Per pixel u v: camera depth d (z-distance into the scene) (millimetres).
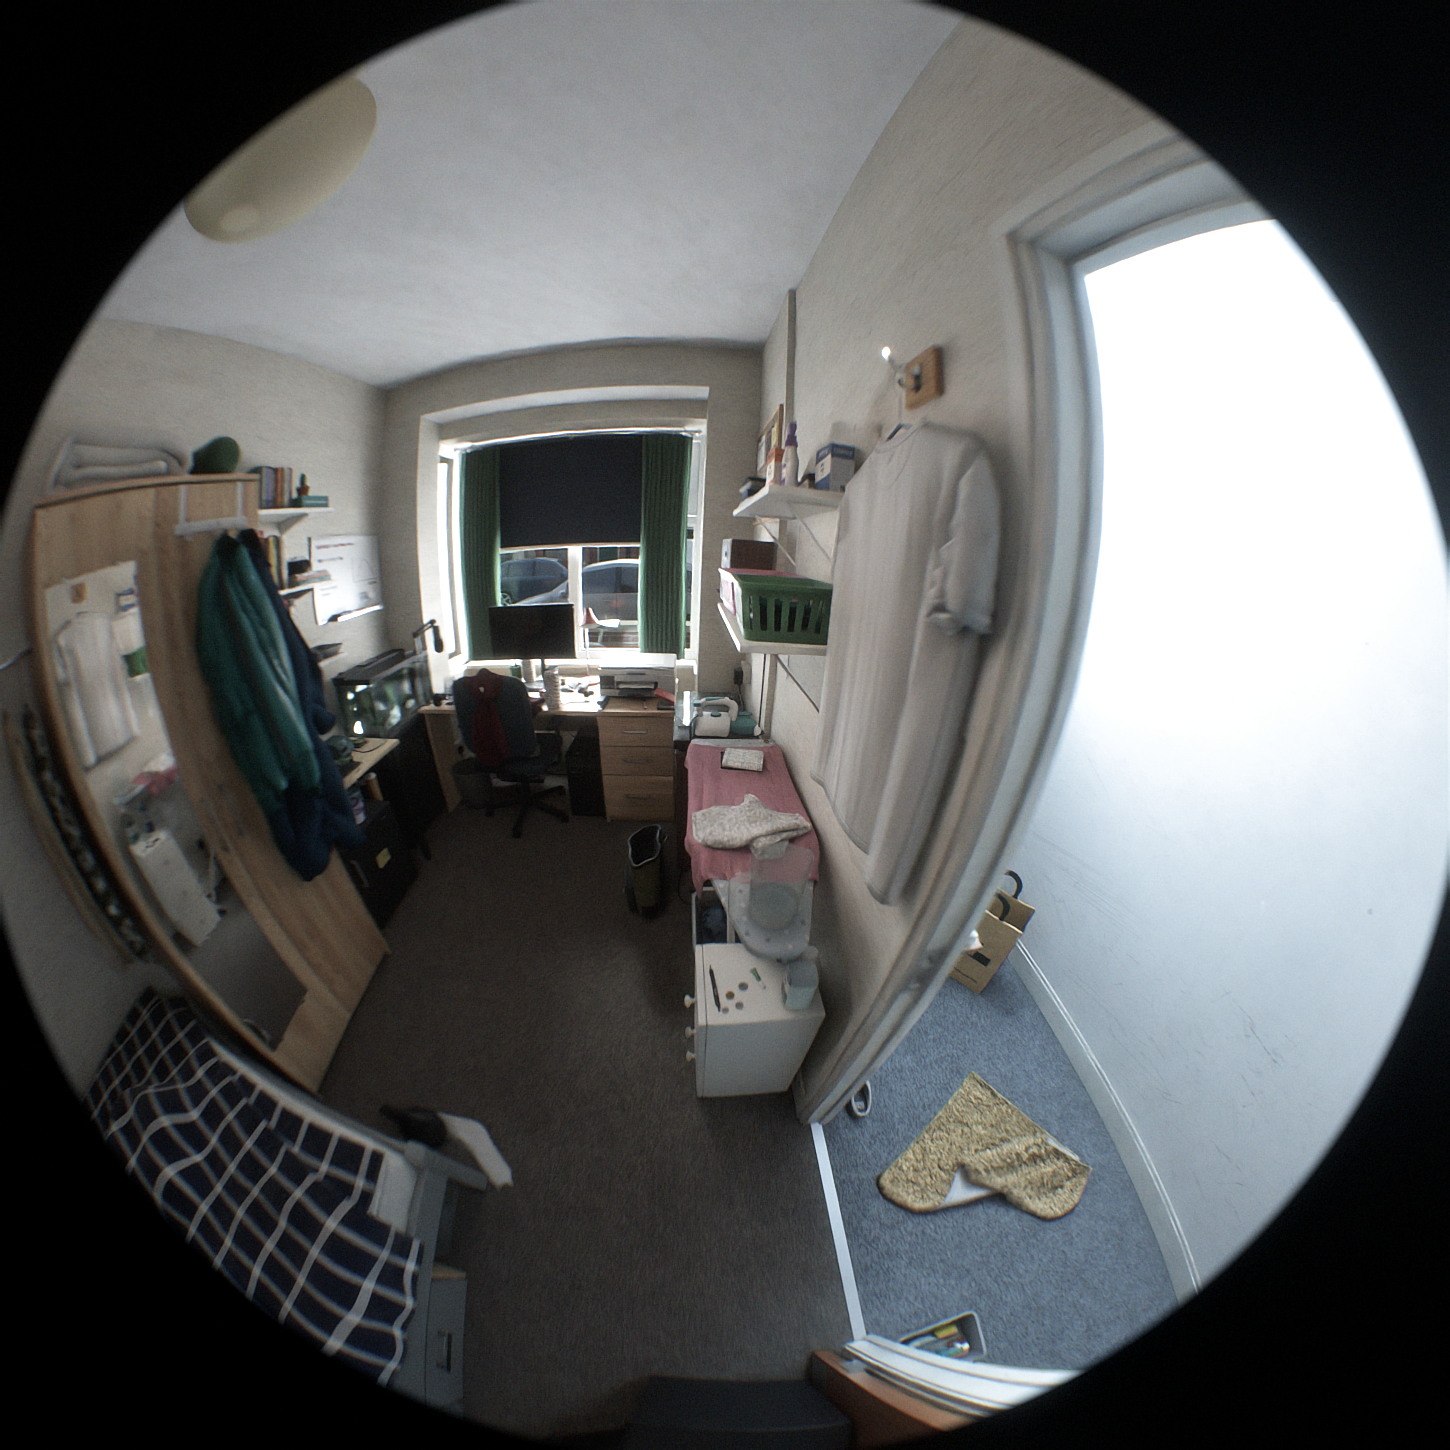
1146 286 332
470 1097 899
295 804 881
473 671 2832
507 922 1691
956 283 339
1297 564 312
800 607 898
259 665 651
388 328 936
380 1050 933
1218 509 550
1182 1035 519
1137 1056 656
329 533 1455
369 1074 823
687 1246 550
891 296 518
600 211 615
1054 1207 406
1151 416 682
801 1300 359
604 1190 703
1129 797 1020
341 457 1378
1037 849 1481
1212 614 661
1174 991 628
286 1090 421
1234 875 537
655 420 2078
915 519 499
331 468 1331
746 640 942
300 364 826
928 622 494
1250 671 538
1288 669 399
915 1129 877
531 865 2073
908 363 509
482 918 1683
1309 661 322
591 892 1947
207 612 498
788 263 922
